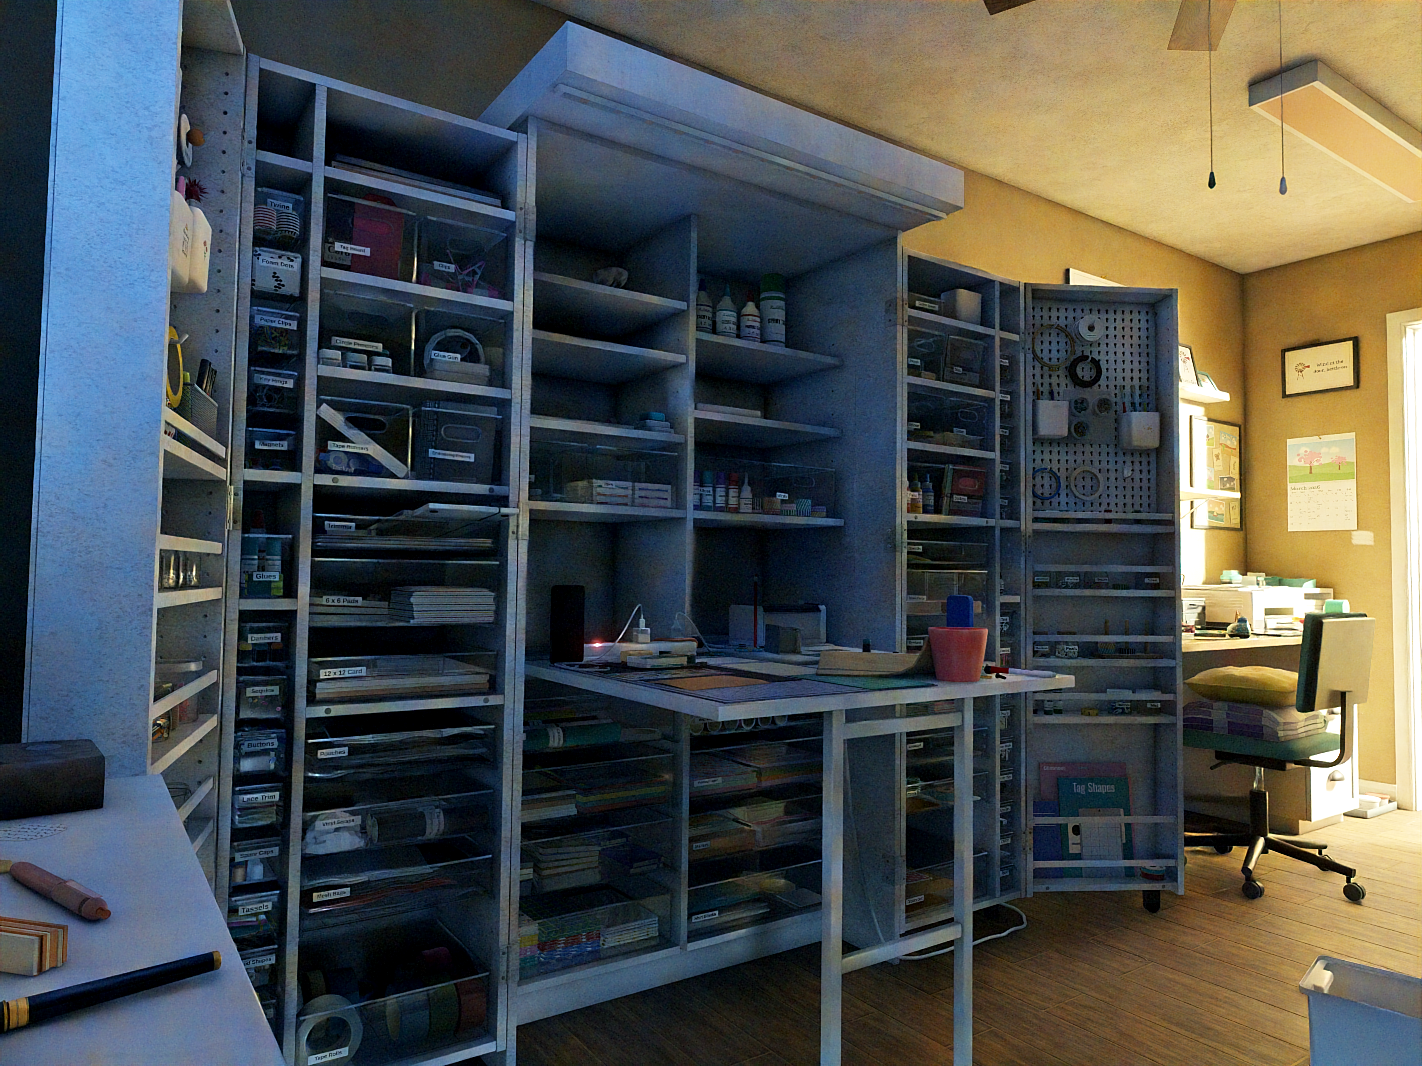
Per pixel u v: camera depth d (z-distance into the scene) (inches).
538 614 92.89
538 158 76.55
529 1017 77.17
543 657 80.12
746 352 93.69
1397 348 156.45
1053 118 118.77
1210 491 150.01
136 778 34.64
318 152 62.06
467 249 76.21
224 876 57.51
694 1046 73.63
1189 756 150.23
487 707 70.86
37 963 17.89
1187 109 115.98
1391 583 156.32
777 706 55.29
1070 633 103.83
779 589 106.26
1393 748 155.17
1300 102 108.81
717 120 71.49
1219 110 116.10
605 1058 71.63
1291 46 101.92
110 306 40.86
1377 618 157.80
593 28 99.66
